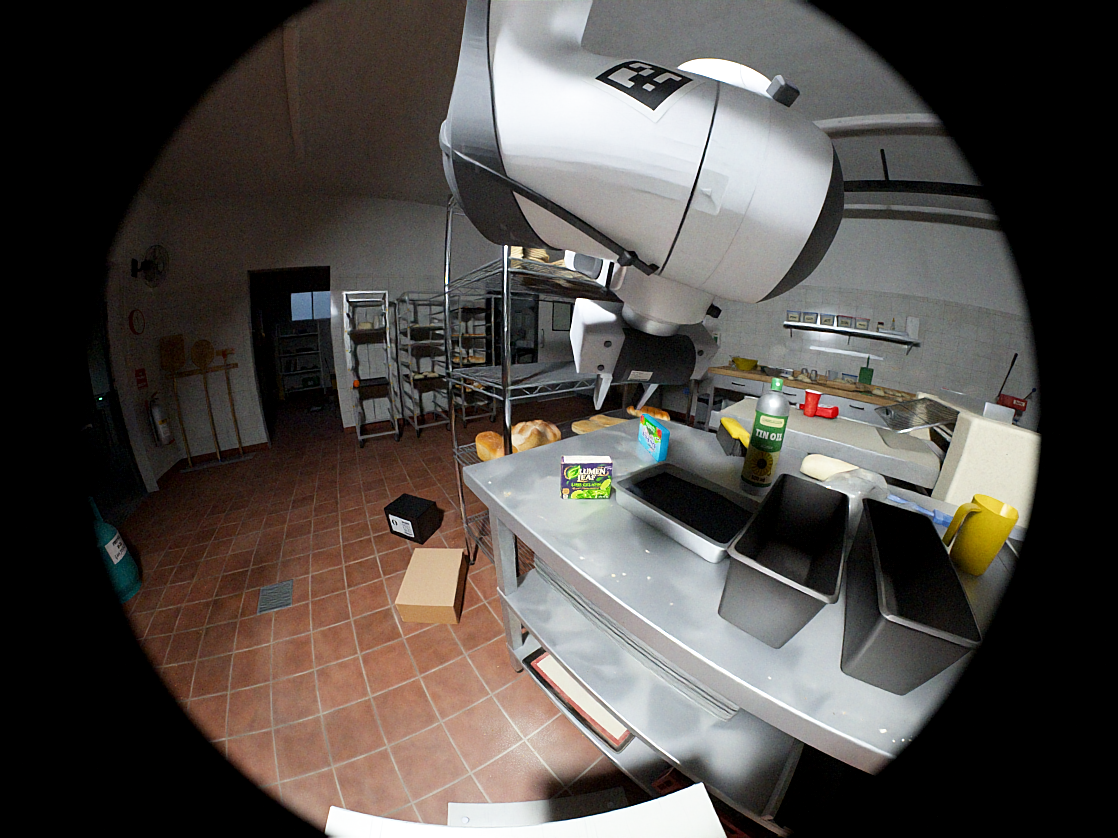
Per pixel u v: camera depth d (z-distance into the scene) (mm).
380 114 1289
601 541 379
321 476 2064
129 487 1053
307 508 1604
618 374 242
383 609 1002
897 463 524
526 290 1207
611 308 254
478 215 104
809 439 747
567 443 744
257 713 379
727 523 366
